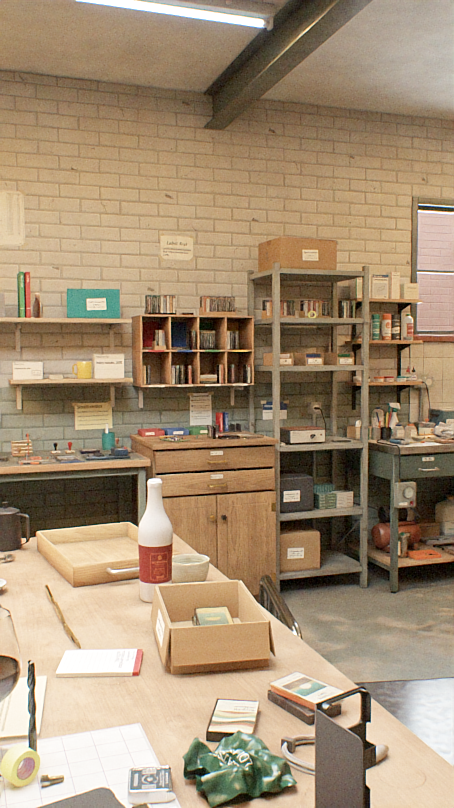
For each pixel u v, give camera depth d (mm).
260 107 4578
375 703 1258
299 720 1201
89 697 1285
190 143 4449
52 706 1252
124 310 4382
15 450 4056
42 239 4210
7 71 4100
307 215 4720
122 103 4307
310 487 4406
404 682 2520
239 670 1392
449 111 4810
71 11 3388
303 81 4270
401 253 4956
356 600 4268
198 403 4559
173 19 3474
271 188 4631
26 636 1565
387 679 3230
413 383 4842
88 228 4287
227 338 4365
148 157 4375
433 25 3550
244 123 4551
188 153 4453
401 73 4155
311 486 4408
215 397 4598
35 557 2178
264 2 3310
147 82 4275
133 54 3876
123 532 2374
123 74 4151
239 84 4045
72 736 1152
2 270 4151
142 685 1330
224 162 4523
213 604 1647
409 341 4814
